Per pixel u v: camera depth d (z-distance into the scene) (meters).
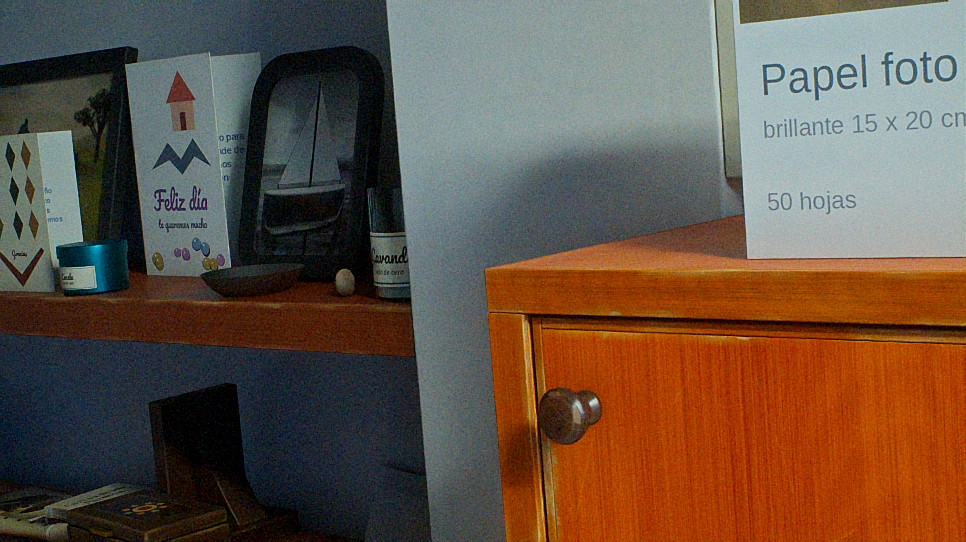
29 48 1.830
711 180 0.943
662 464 0.676
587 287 0.684
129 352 1.788
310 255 1.376
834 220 0.644
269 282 1.279
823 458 0.625
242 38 1.588
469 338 1.089
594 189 1.001
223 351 1.678
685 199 0.957
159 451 1.551
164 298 1.329
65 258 1.412
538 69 1.017
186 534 1.424
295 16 1.533
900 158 0.624
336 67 1.377
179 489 1.562
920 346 0.591
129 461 1.818
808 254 0.653
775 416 0.636
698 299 0.648
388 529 1.449
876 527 0.614
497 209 1.056
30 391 1.931
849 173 0.638
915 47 0.614
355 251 1.330
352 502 1.580
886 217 0.631
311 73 1.406
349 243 1.337
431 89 1.079
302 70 1.411
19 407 1.952
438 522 1.134
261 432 1.656
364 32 1.476
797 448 0.632
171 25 1.657
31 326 1.448
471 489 1.108
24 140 1.466
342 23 1.493
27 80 1.703
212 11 1.612
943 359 0.585
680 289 0.653
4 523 1.643
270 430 1.646
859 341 0.607
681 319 0.665
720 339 0.648
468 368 1.094
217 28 1.611
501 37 1.033
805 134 0.647
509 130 1.040
